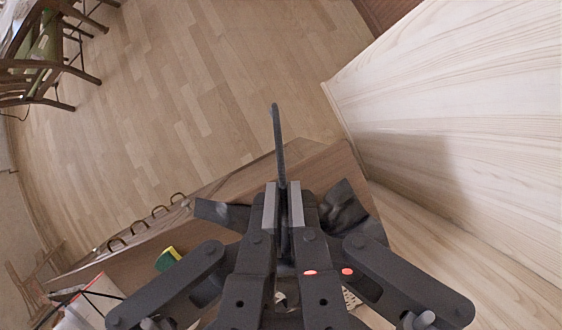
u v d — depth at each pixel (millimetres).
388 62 520
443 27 278
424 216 644
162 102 1174
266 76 1183
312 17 1151
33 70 638
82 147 1175
